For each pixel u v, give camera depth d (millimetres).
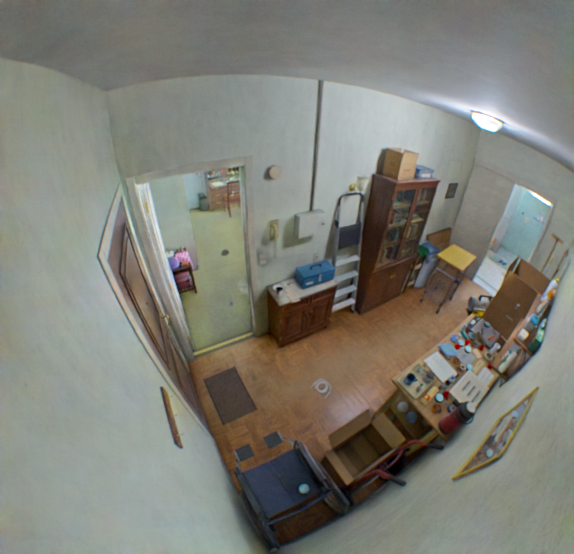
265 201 2121
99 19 165
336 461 1464
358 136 2167
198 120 1468
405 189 2421
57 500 111
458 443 1189
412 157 2274
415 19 266
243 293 3768
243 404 2404
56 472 154
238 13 335
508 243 5370
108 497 235
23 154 251
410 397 1759
